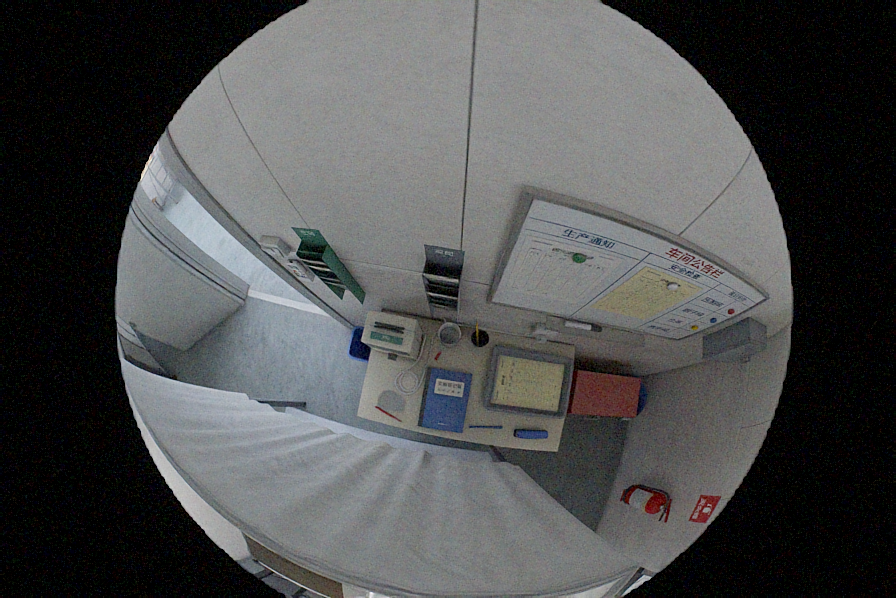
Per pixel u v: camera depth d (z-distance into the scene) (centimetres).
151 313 122.5
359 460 74.8
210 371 192.9
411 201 52.7
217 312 191.7
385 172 45.4
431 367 127.5
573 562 26.1
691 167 25.8
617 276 60.1
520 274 71.0
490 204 49.3
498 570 26.7
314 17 13.8
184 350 191.9
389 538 33.3
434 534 39.2
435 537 37.9
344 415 189.7
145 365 129.1
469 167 41.3
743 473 39.2
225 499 23.4
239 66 17.5
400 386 124.3
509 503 58.8
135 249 72.7
